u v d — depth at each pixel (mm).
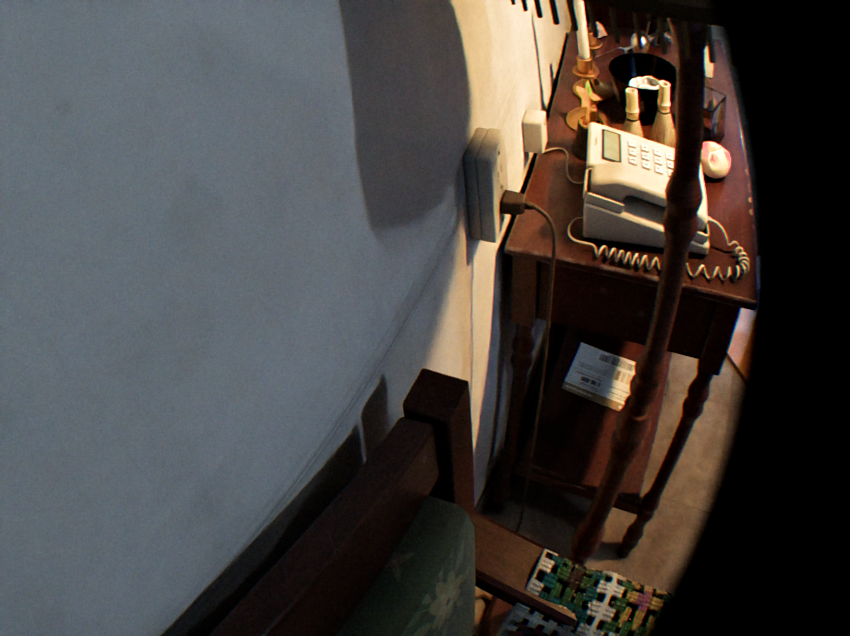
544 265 697
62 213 293
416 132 505
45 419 308
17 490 306
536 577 451
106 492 343
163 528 380
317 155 407
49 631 341
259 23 353
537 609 430
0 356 287
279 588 374
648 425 456
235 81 347
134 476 354
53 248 294
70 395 315
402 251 517
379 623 388
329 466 506
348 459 529
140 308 331
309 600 369
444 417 438
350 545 387
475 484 968
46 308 297
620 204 560
